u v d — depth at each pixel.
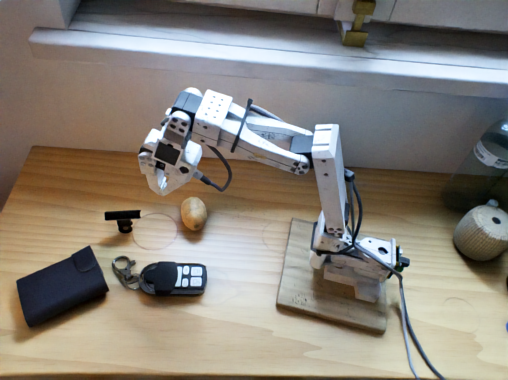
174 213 0.667
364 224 0.698
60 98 0.649
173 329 0.550
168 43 0.565
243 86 0.636
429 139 0.734
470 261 0.676
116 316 0.553
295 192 0.725
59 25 0.556
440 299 0.625
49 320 0.540
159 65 0.565
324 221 0.537
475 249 0.653
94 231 0.630
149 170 0.501
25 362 0.506
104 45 0.545
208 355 0.535
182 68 0.569
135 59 0.558
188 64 0.565
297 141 0.450
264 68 0.572
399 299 0.617
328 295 0.593
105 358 0.518
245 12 0.642
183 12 0.620
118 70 0.611
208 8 0.636
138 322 0.551
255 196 0.709
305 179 0.747
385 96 0.657
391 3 0.597
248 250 0.639
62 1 0.543
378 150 0.753
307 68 0.573
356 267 0.577
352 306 0.587
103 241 0.621
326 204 0.474
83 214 0.646
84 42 0.543
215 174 0.730
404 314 0.589
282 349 0.550
